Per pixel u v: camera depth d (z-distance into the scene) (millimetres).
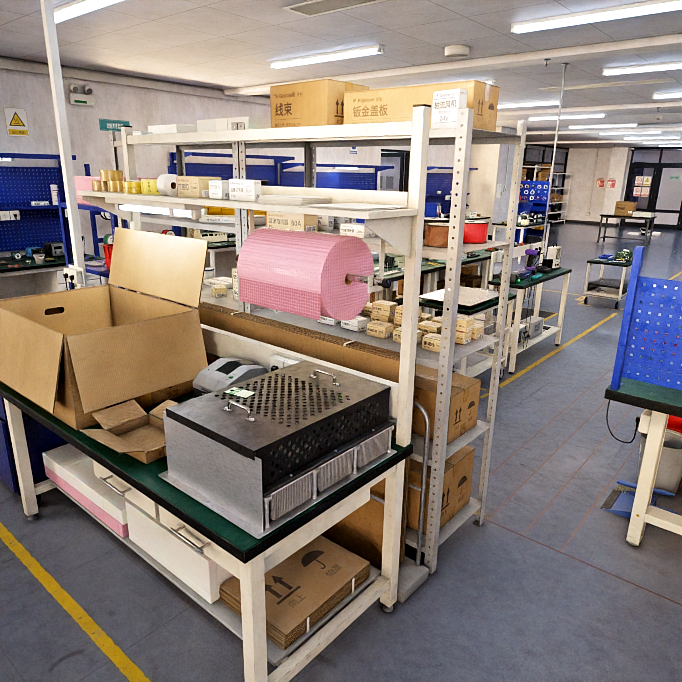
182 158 3726
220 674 1926
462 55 4531
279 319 2739
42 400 2035
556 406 4214
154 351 2220
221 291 3187
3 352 2273
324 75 5952
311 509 1619
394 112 2252
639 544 2647
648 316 2264
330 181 9002
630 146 18653
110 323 2900
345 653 2019
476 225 2280
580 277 9600
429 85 2131
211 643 2051
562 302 5573
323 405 1716
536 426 3872
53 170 5756
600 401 4322
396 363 2128
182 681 1897
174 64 5480
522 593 2324
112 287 2827
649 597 2314
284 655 1790
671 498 3032
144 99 6390
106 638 2064
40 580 2347
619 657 2023
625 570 2471
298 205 1790
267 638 1849
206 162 7197
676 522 2487
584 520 2824
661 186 18880
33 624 2121
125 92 6206
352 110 2378
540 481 3177
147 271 2623
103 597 2261
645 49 4191
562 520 2821
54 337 1993
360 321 2541
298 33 4156
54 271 5356
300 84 2473
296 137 2005
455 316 2092
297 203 1787
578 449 3557
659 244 14549
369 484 1885
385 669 1957
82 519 2759
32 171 5606
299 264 1765
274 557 1645
